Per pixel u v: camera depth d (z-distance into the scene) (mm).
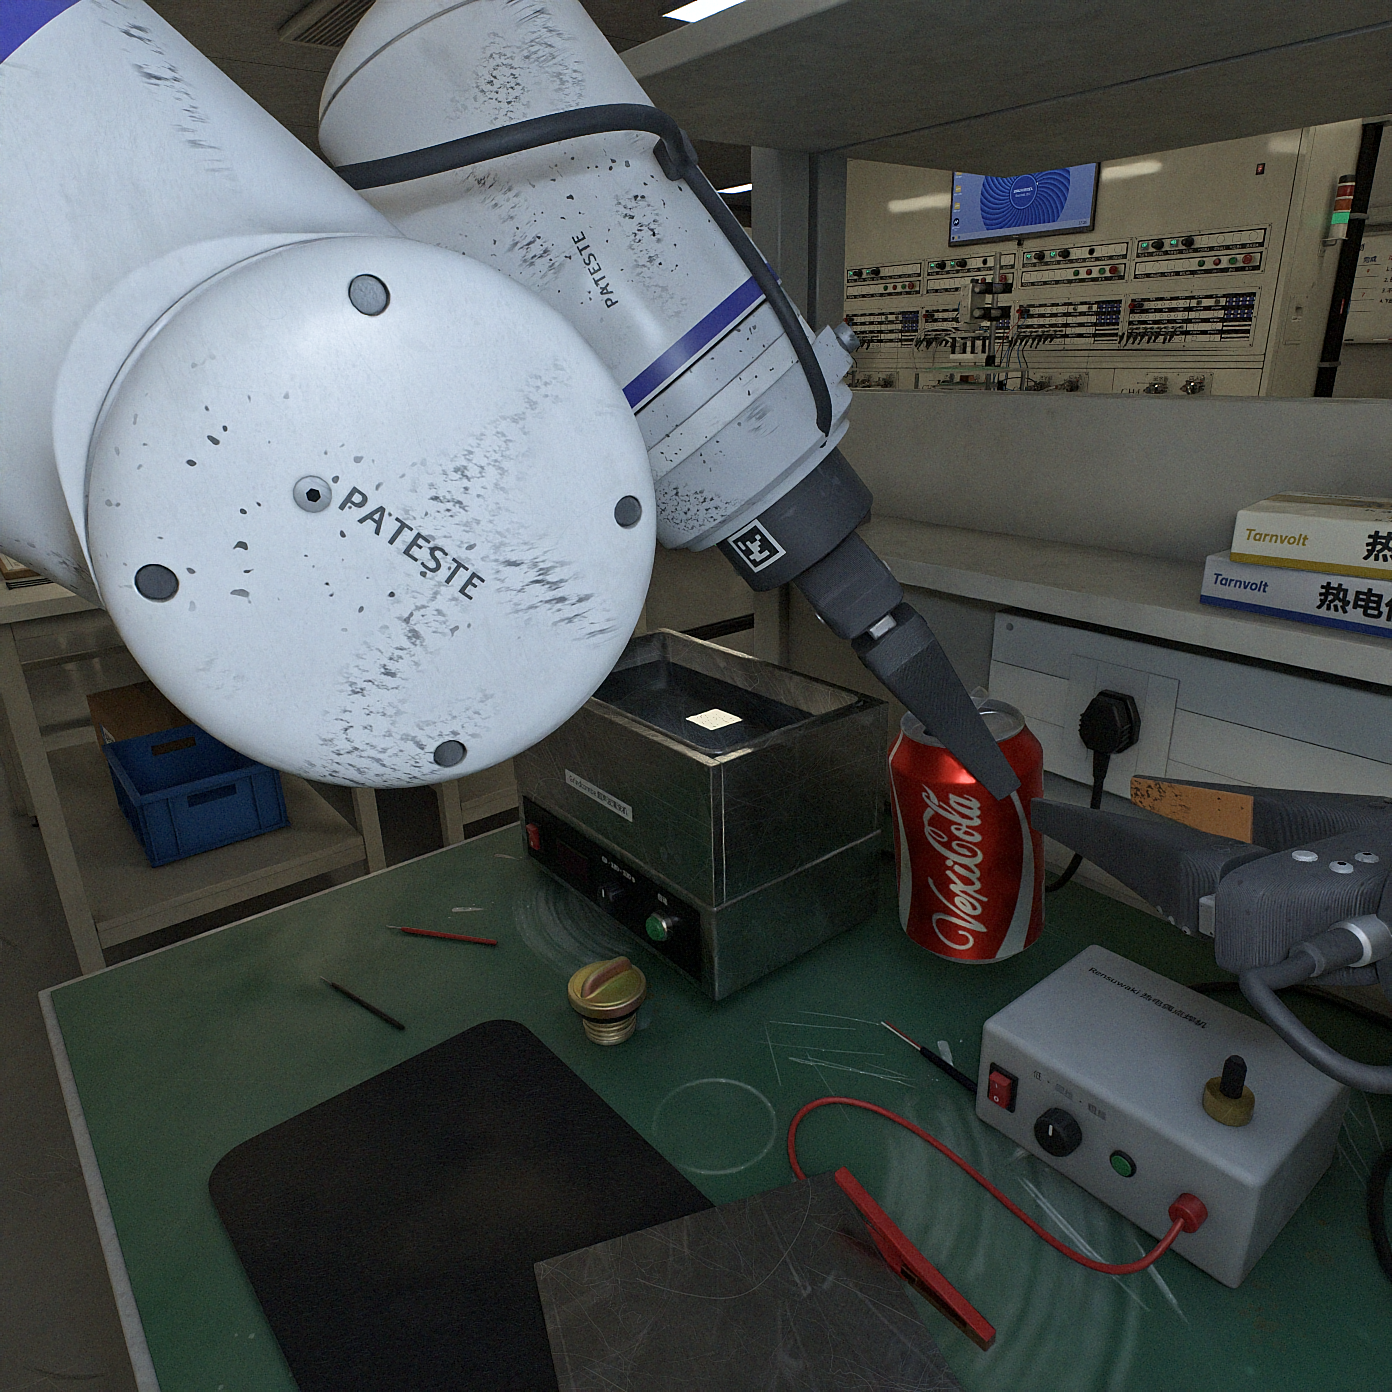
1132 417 698
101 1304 1341
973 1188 524
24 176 137
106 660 4216
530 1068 615
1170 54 607
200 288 148
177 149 150
